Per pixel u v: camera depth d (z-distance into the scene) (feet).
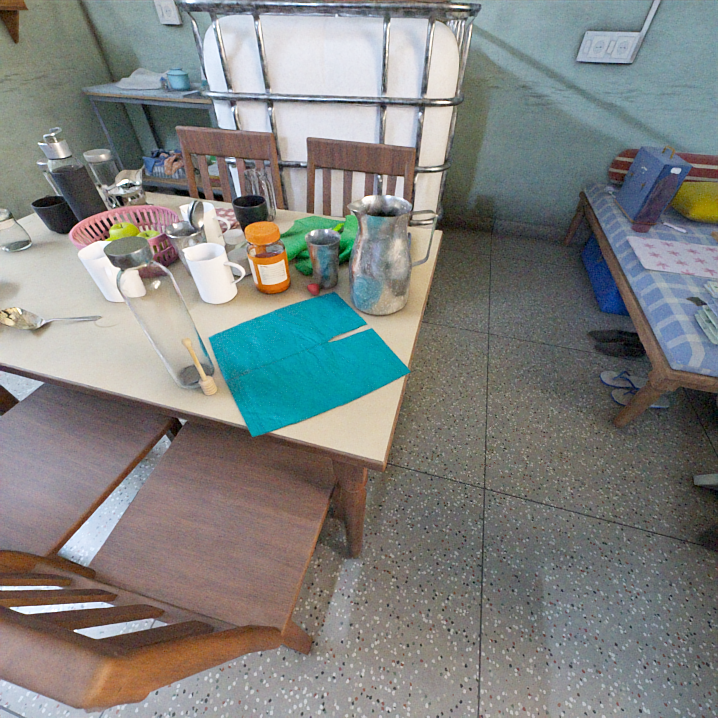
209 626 1.493
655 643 2.994
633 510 3.803
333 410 1.664
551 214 8.026
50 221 2.805
